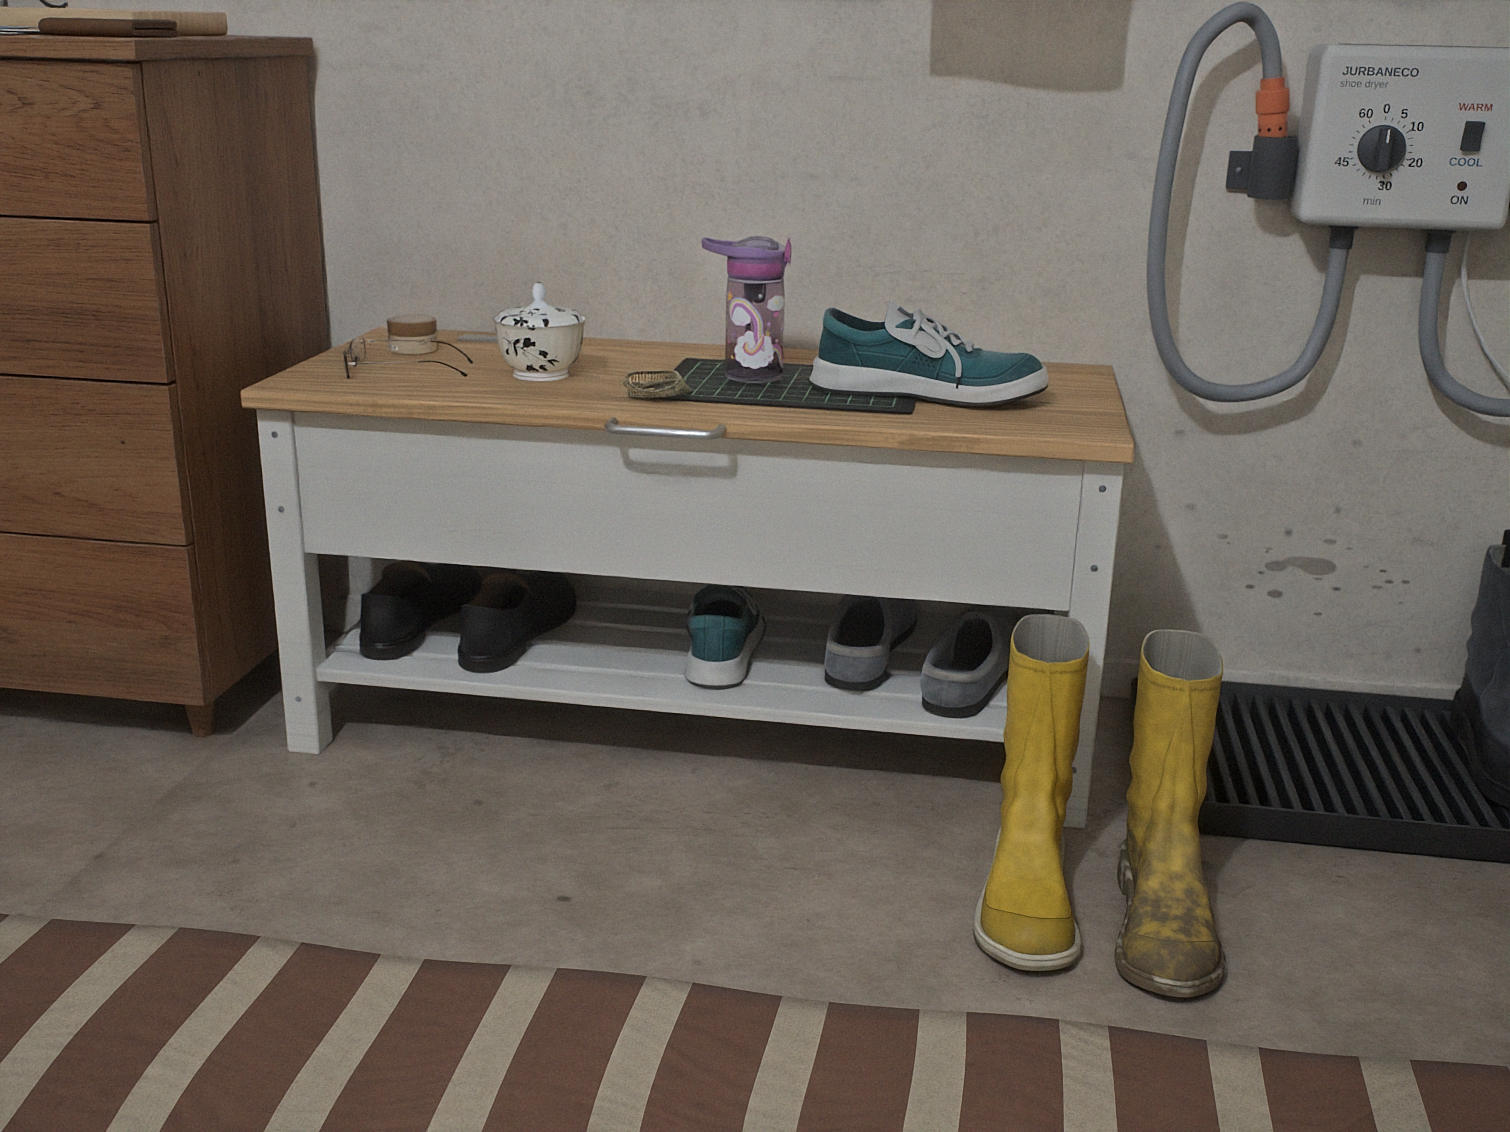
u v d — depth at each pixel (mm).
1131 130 1856
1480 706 1841
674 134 1946
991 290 1948
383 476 1745
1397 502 1954
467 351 1932
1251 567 2014
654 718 1999
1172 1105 1283
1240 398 1871
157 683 1838
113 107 1603
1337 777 1829
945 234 1933
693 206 1973
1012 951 1462
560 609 2000
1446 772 1821
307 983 1418
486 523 1744
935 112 1886
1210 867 1671
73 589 1812
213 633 1844
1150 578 2042
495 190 2009
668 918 1553
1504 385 1885
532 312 1762
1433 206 1732
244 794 1781
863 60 1879
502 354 1786
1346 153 1728
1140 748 1546
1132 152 1864
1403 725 1987
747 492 1679
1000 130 1880
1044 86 1855
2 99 1620
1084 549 1633
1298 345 1909
